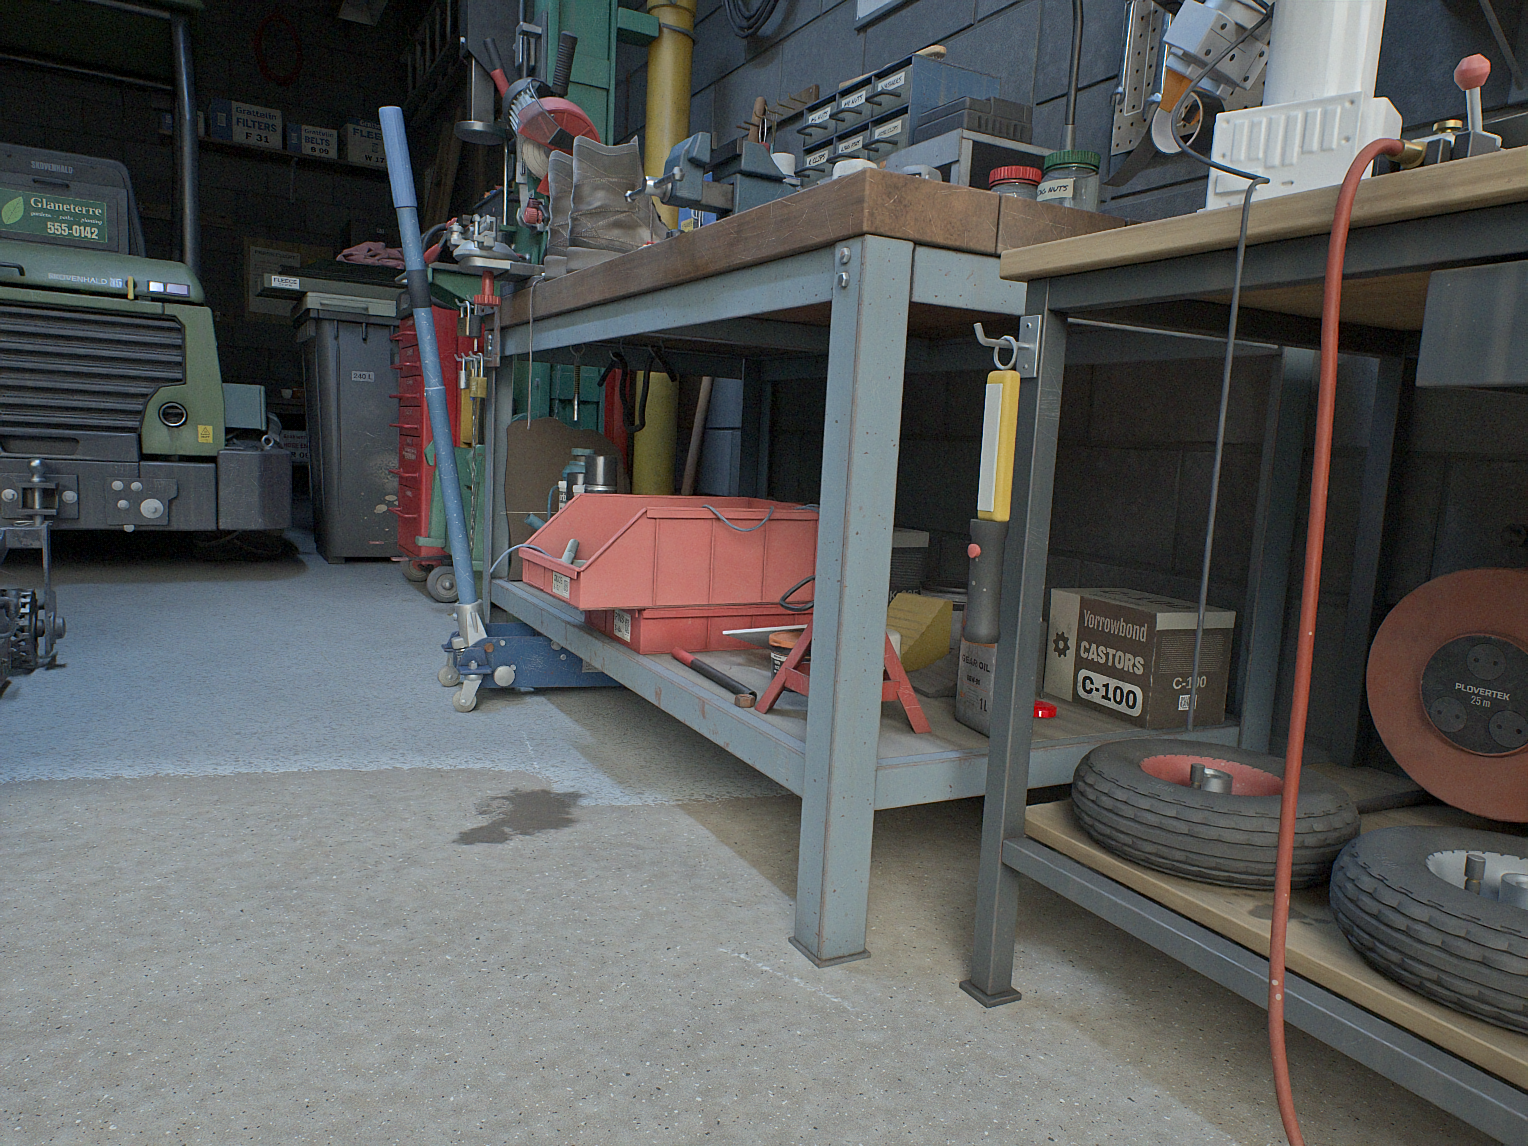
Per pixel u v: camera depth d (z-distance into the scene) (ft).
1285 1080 2.524
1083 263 3.191
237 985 3.588
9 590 6.827
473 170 18.814
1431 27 4.400
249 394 13.093
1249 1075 3.382
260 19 22.832
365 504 13.792
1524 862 2.888
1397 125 2.754
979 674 4.479
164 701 6.995
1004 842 3.631
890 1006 3.662
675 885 4.545
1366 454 4.659
